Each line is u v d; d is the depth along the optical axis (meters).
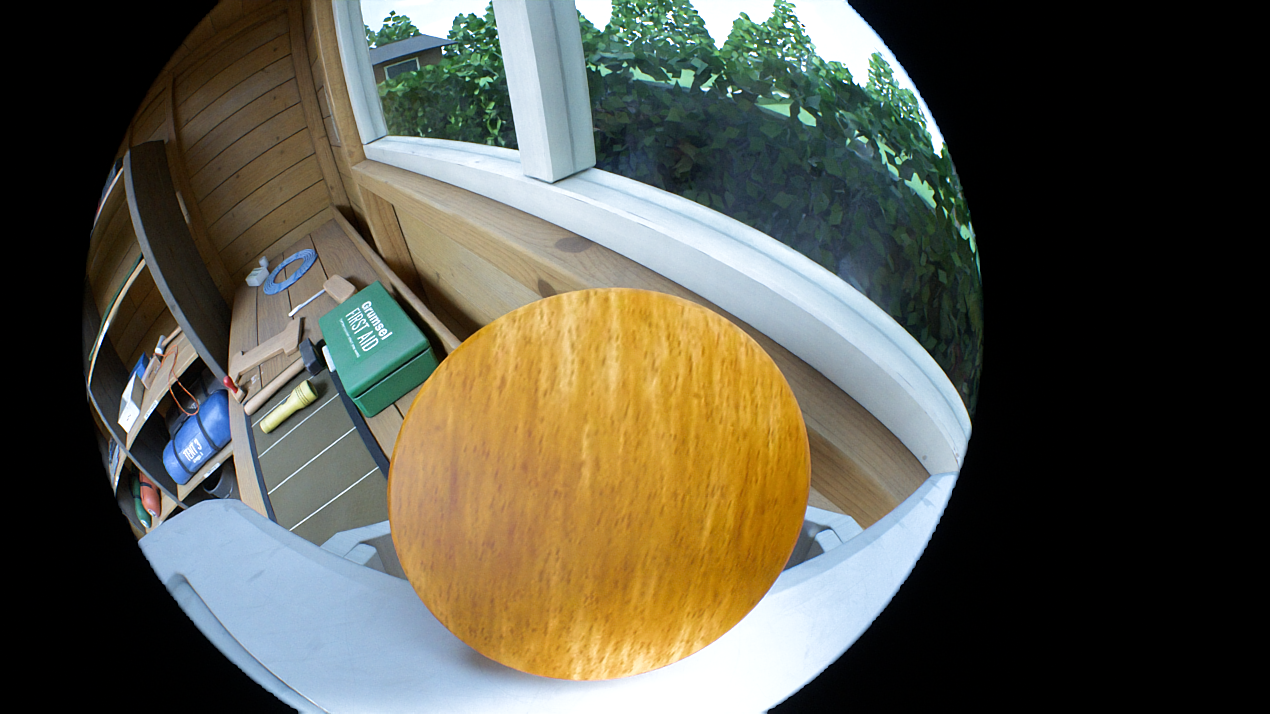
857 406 0.134
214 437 0.844
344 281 0.825
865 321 0.131
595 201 0.250
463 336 0.908
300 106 0.985
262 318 0.874
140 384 0.588
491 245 0.325
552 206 0.290
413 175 0.486
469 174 0.365
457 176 0.390
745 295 0.185
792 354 0.174
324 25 0.395
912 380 0.092
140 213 0.350
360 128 0.600
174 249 0.626
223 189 0.908
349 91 0.539
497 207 0.349
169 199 0.590
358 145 0.649
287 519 0.419
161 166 0.478
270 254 1.240
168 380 0.614
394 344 0.577
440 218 0.390
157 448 0.691
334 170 1.243
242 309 0.952
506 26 0.188
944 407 0.063
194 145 0.664
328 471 0.495
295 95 0.934
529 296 0.489
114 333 0.518
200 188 0.803
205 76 0.481
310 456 0.517
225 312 1.037
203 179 0.796
